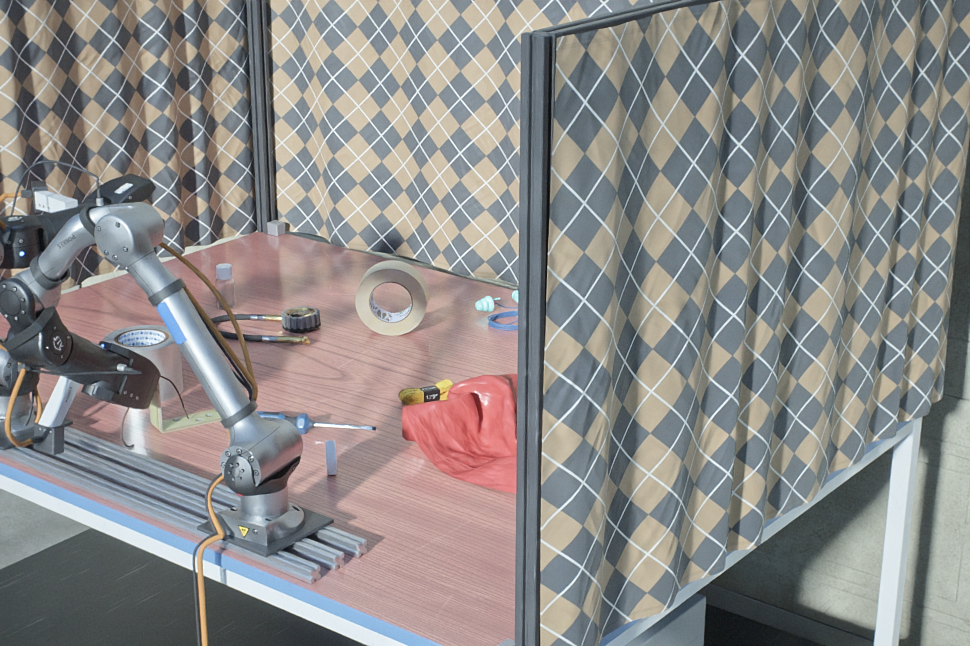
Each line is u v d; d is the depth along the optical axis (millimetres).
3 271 3198
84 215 2257
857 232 2397
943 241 2620
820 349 2336
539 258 1784
